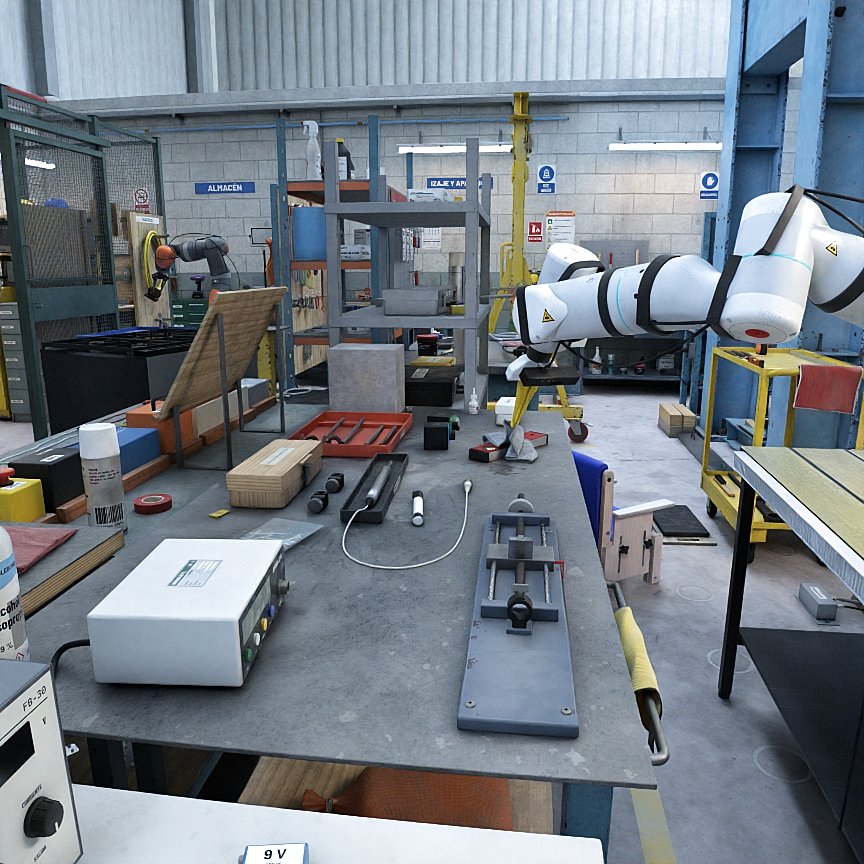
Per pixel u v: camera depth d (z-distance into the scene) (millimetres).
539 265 7370
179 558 798
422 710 656
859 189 3463
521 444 1515
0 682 431
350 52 11874
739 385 5204
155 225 5529
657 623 2522
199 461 1713
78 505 1326
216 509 1200
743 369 5174
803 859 1488
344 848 508
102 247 4896
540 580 898
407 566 967
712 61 11170
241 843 512
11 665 450
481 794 1328
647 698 779
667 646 2367
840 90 3373
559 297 1133
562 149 7083
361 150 7334
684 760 1810
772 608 2623
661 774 1760
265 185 7542
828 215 3509
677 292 942
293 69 12027
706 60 11179
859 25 3297
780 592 2752
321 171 3243
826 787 1395
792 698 1695
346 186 3015
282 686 693
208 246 4627
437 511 1192
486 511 1192
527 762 585
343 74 11937
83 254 4688
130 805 547
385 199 2725
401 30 11661
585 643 773
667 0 11074
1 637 650
